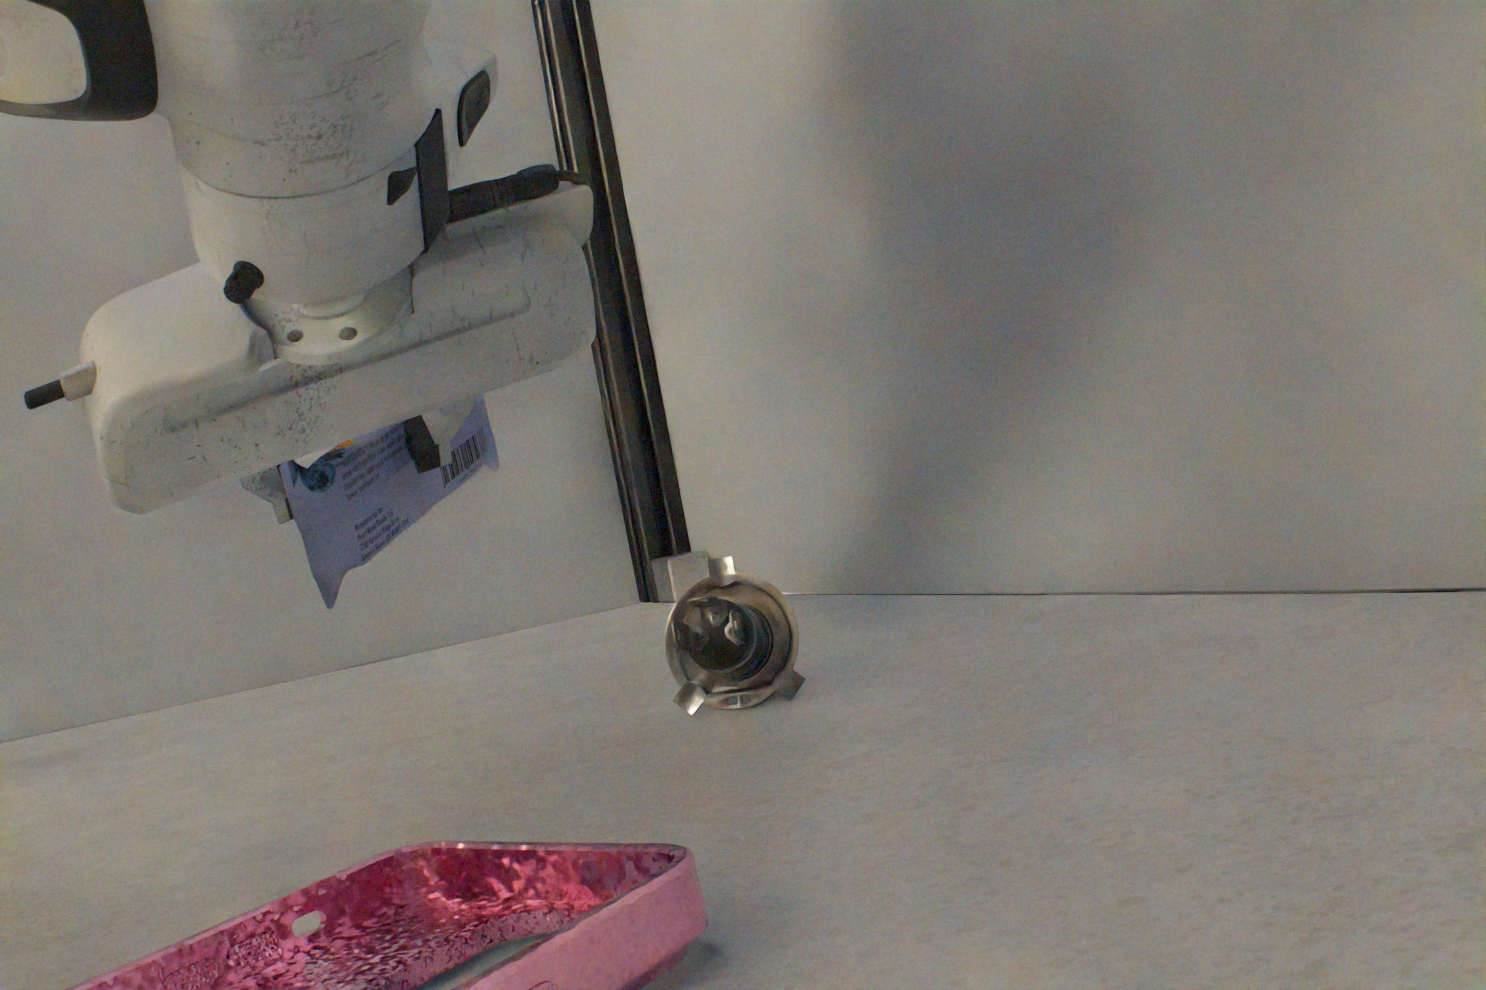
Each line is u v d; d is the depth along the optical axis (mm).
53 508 780
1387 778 235
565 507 913
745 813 316
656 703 499
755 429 800
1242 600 464
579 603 914
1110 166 496
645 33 831
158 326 472
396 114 416
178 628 809
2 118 768
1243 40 423
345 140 406
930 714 387
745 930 234
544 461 908
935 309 618
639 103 858
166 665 805
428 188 448
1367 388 410
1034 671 418
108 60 368
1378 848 202
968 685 418
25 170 775
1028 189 542
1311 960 169
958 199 585
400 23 388
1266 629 403
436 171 451
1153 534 516
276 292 442
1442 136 362
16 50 368
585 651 705
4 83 381
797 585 789
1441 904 173
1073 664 416
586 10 898
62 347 784
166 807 451
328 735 565
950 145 582
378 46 386
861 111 638
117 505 500
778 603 457
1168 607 483
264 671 830
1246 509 469
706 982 211
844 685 462
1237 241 448
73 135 788
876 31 613
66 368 785
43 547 776
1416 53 362
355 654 854
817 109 672
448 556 881
